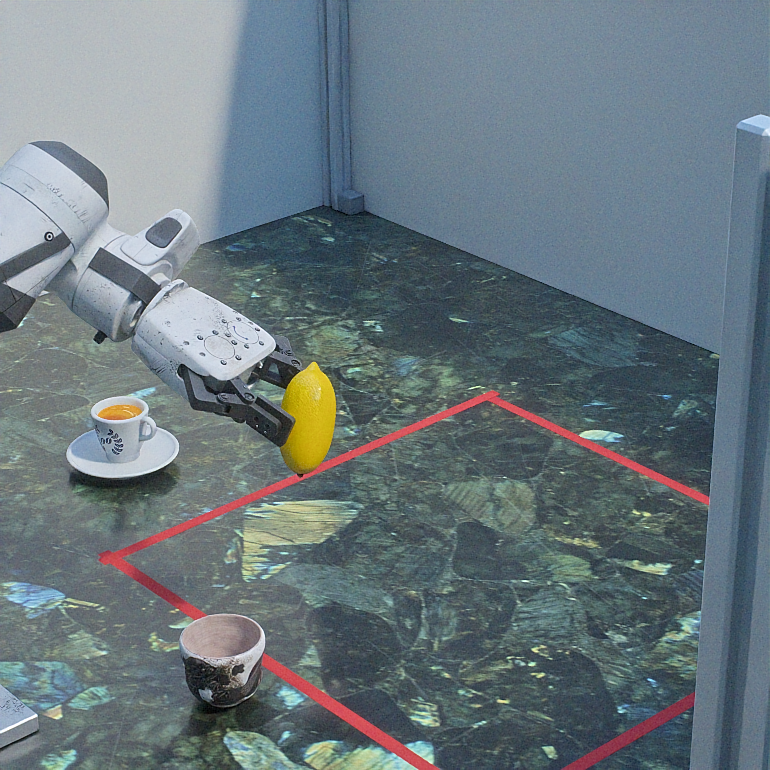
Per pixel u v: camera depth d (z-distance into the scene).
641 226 2.382
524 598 1.868
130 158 2.556
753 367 0.544
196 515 2.017
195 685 1.694
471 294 2.520
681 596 1.867
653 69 2.289
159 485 2.075
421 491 2.057
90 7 2.437
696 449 2.134
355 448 2.145
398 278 2.570
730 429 0.554
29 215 1.650
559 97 2.422
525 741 1.665
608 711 1.702
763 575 0.562
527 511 2.017
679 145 2.294
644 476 2.081
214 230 2.693
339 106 2.741
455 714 1.701
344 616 1.843
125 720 1.698
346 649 1.793
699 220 2.306
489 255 2.615
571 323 2.436
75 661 1.781
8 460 2.130
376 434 2.174
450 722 1.690
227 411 1.697
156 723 1.694
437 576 1.905
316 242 2.687
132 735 1.679
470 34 2.510
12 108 2.409
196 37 2.563
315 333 2.418
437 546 1.956
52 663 1.778
